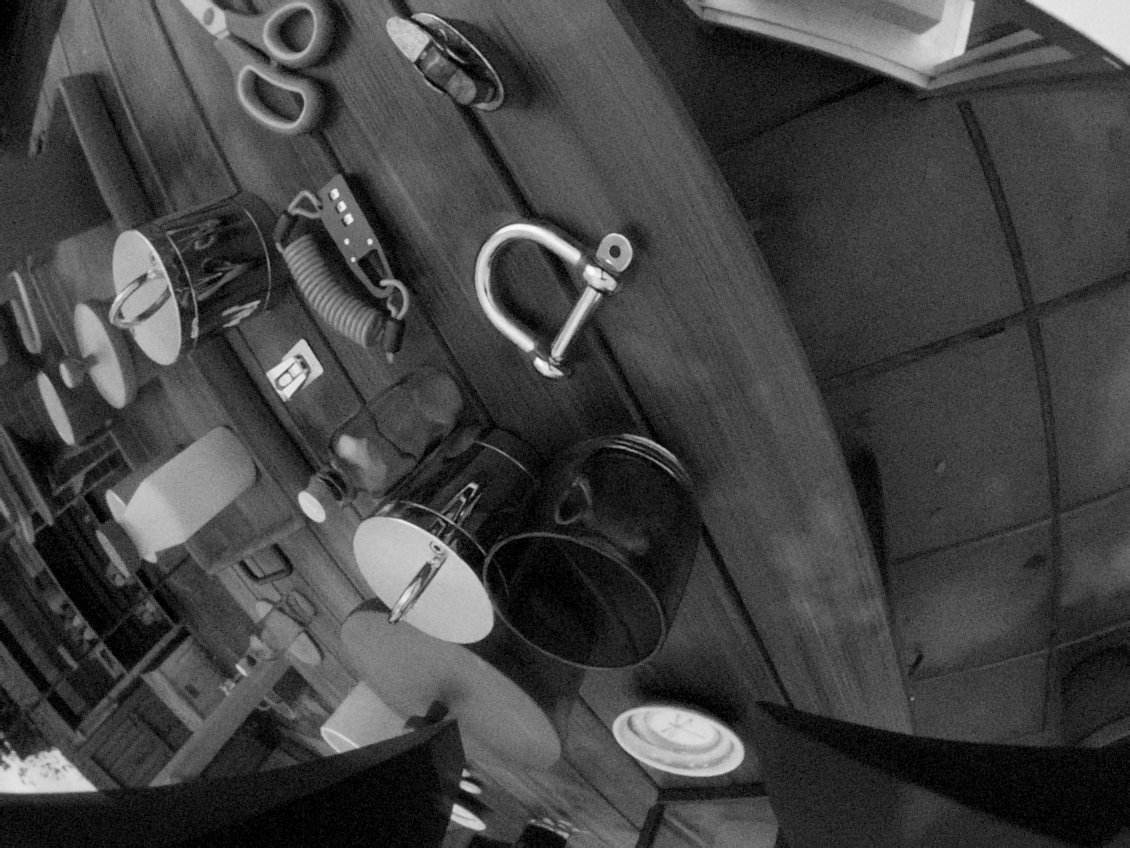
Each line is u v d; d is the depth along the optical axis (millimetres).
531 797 565
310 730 3669
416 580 225
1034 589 944
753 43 705
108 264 366
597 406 260
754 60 719
